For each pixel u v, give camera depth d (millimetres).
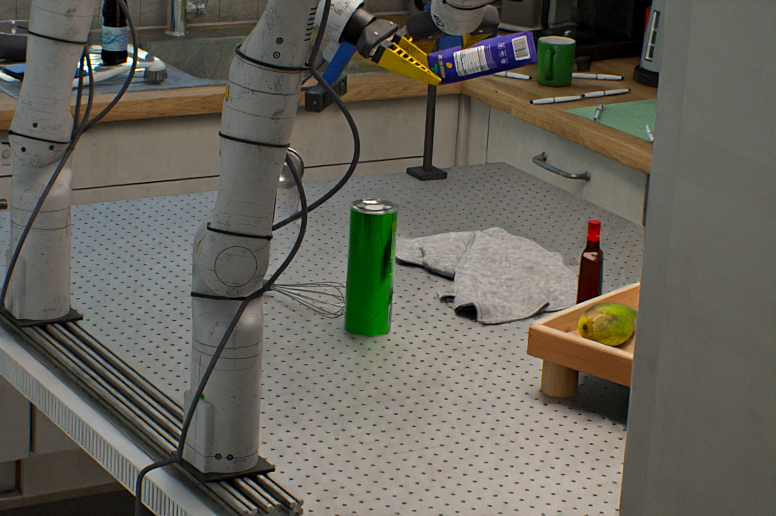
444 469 3123
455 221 4254
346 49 3494
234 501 2932
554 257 3954
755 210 1743
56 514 4309
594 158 4660
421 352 3564
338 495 3019
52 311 3536
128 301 3720
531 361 3552
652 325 1914
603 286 3930
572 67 4939
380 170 5008
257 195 2888
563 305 3782
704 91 1783
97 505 4358
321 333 3623
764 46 1714
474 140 5053
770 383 1748
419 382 3437
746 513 1790
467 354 3566
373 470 3106
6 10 5092
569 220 4301
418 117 5018
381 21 3499
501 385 3444
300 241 2955
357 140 2940
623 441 3255
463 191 4452
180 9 5178
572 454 3199
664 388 1868
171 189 4767
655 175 1890
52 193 3484
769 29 1707
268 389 3376
